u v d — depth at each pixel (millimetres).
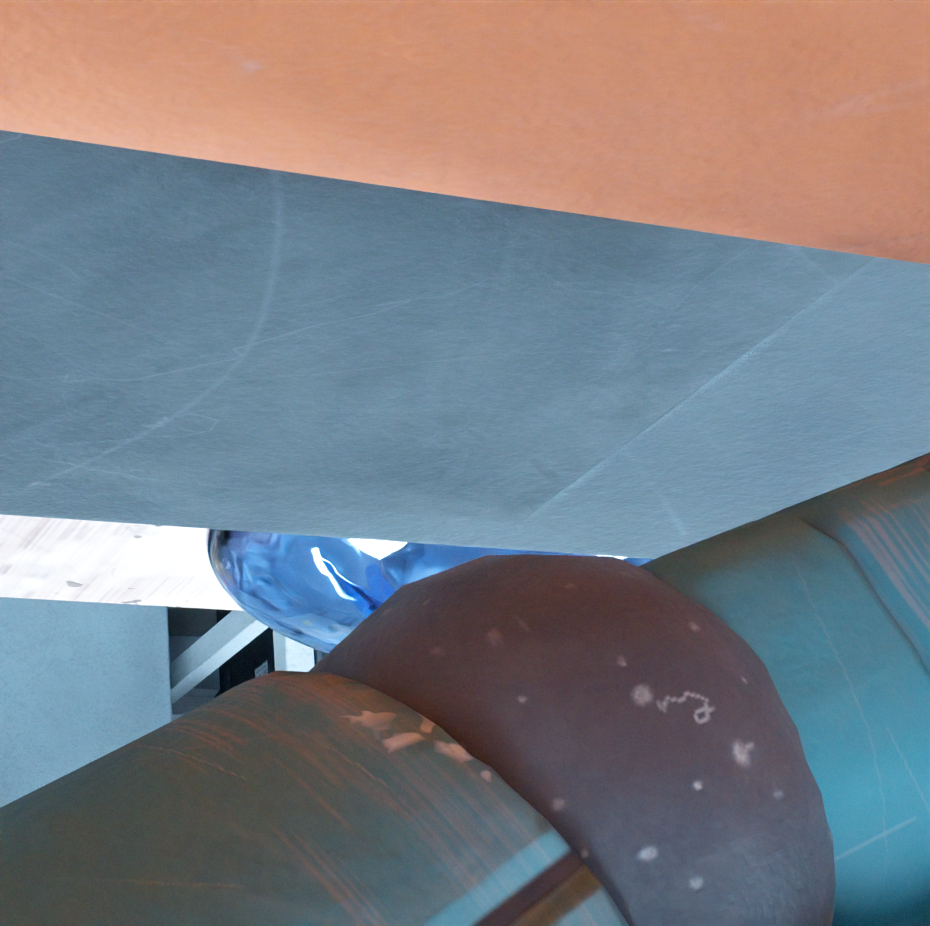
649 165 89
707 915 73
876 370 179
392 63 79
